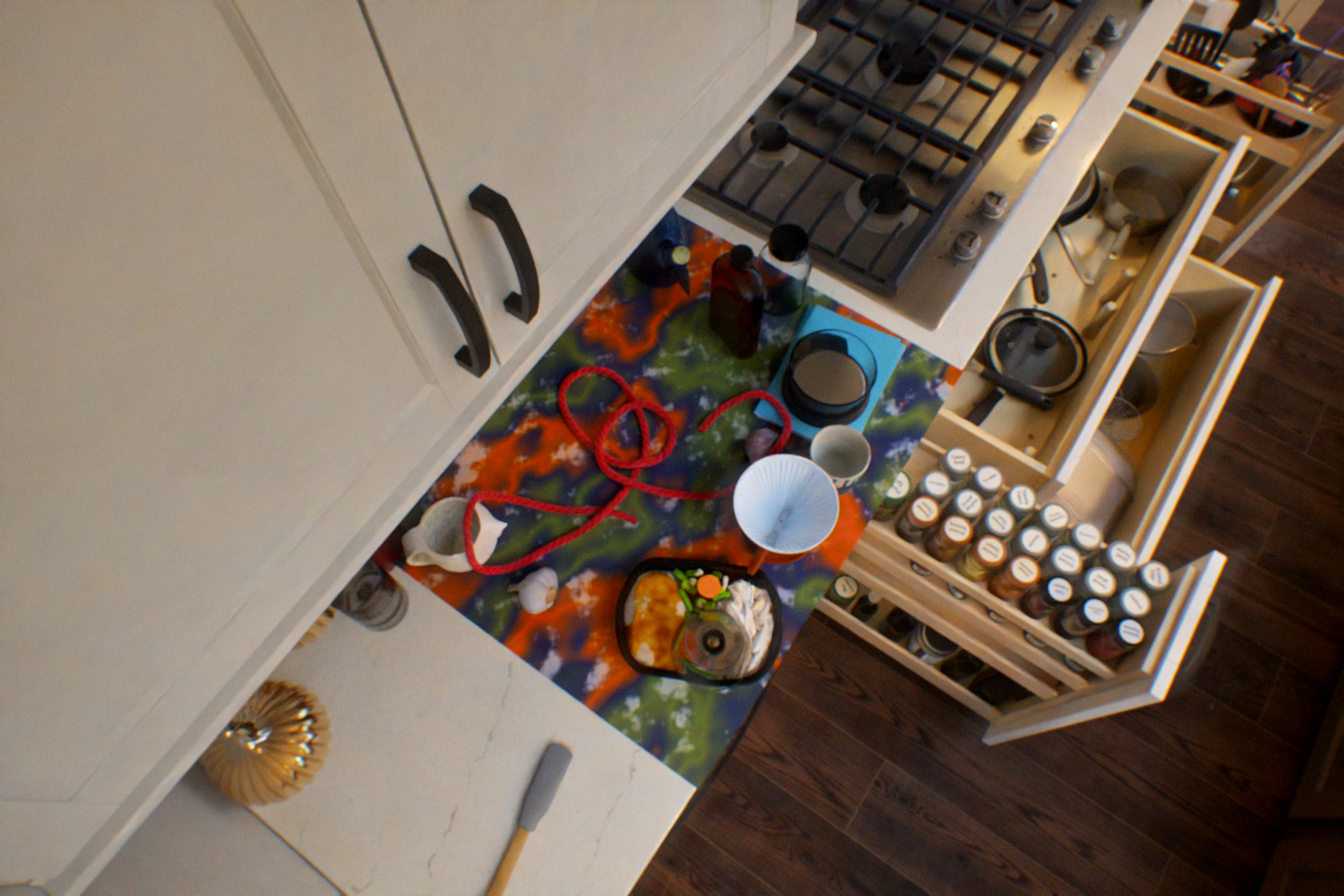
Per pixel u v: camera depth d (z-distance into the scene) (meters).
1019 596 1.335
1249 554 2.105
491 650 1.138
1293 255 2.468
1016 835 1.858
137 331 0.415
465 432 0.751
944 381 1.289
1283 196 1.845
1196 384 1.973
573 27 0.583
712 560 1.182
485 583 1.175
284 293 0.487
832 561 1.178
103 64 0.335
